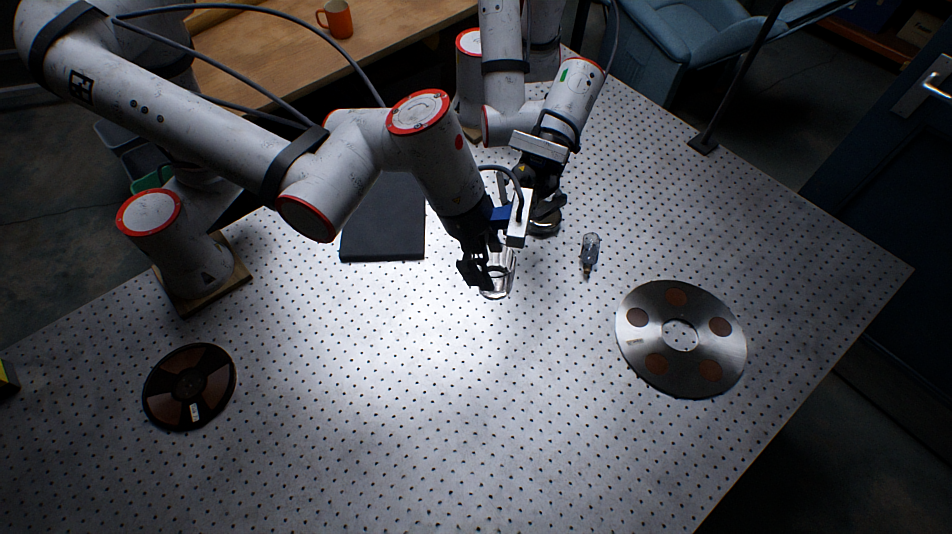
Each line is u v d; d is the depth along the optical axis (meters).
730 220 1.193
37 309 1.983
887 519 1.557
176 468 0.900
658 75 2.363
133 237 0.902
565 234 1.175
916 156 1.258
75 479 0.891
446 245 1.160
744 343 1.011
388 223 1.171
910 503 1.581
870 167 1.347
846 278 1.103
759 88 2.674
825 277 1.105
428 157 0.561
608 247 1.153
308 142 0.579
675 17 2.414
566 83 0.804
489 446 0.916
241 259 1.144
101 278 2.059
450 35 2.602
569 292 1.090
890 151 1.289
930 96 1.162
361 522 0.850
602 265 1.136
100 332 1.047
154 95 0.564
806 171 2.348
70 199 2.291
